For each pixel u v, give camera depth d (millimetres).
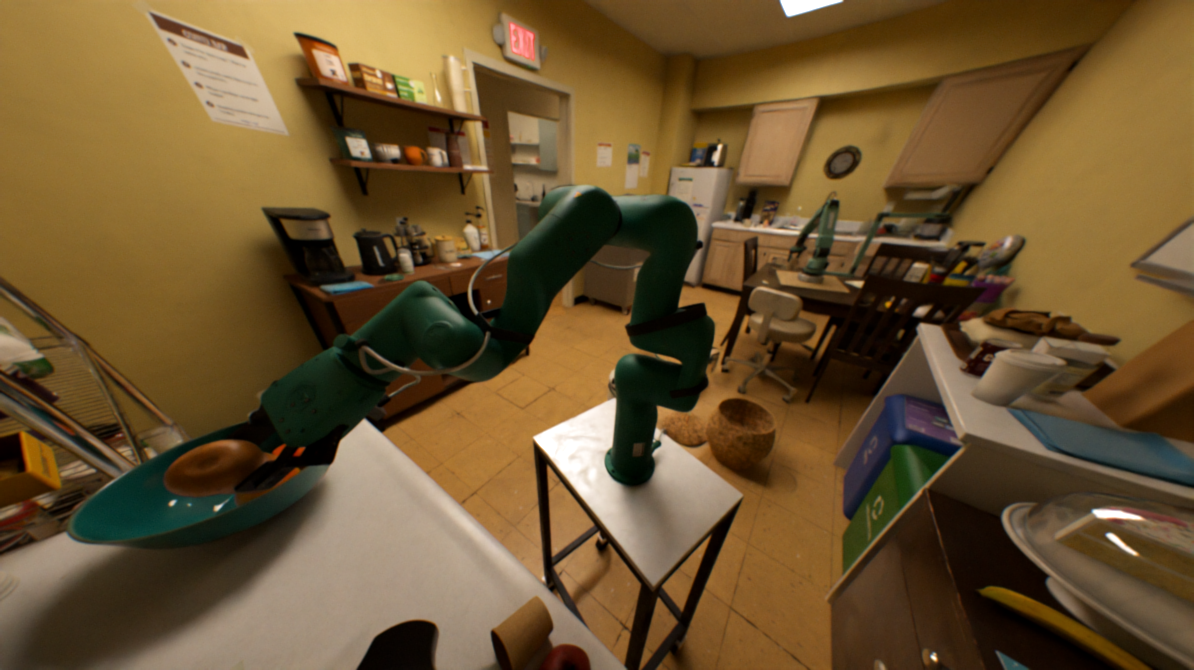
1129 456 810
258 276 1690
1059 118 2525
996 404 960
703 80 3973
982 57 2952
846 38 3267
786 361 2961
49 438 572
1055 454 811
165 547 507
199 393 1687
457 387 2413
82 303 1410
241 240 1615
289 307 1813
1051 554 683
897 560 947
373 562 535
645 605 604
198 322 1605
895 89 3386
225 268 1607
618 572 1355
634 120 3710
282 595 503
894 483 1210
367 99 1720
